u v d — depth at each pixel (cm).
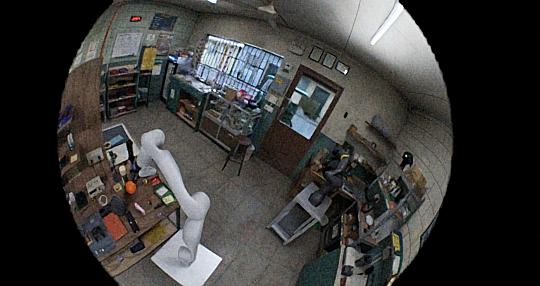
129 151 85.6
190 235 53.3
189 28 296.6
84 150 49.5
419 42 23.4
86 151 51.9
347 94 215.8
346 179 232.7
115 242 43.4
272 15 106.6
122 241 48.8
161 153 47.9
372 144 202.6
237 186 240.8
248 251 151.8
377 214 146.0
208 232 155.0
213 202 196.3
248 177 269.2
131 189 79.2
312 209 144.9
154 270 79.8
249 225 186.7
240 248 152.0
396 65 97.4
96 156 61.1
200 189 205.1
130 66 221.2
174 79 298.6
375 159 218.3
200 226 56.8
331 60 209.2
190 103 320.0
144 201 85.3
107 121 202.7
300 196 156.6
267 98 283.0
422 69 48.4
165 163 48.0
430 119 87.6
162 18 208.7
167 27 240.1
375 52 115.4
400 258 40.5
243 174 270.6
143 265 76.4
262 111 290.3
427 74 43.6
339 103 227.0
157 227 115.5
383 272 49.8
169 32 256.3
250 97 276.2
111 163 89.1
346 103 221.1
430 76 39.1
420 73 57.6
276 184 281.9
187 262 62.0
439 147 55.8
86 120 46.2
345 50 184.2
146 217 76.3
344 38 142.2
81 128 42.7
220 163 269.9
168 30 249.1
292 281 124.2
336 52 200.7
